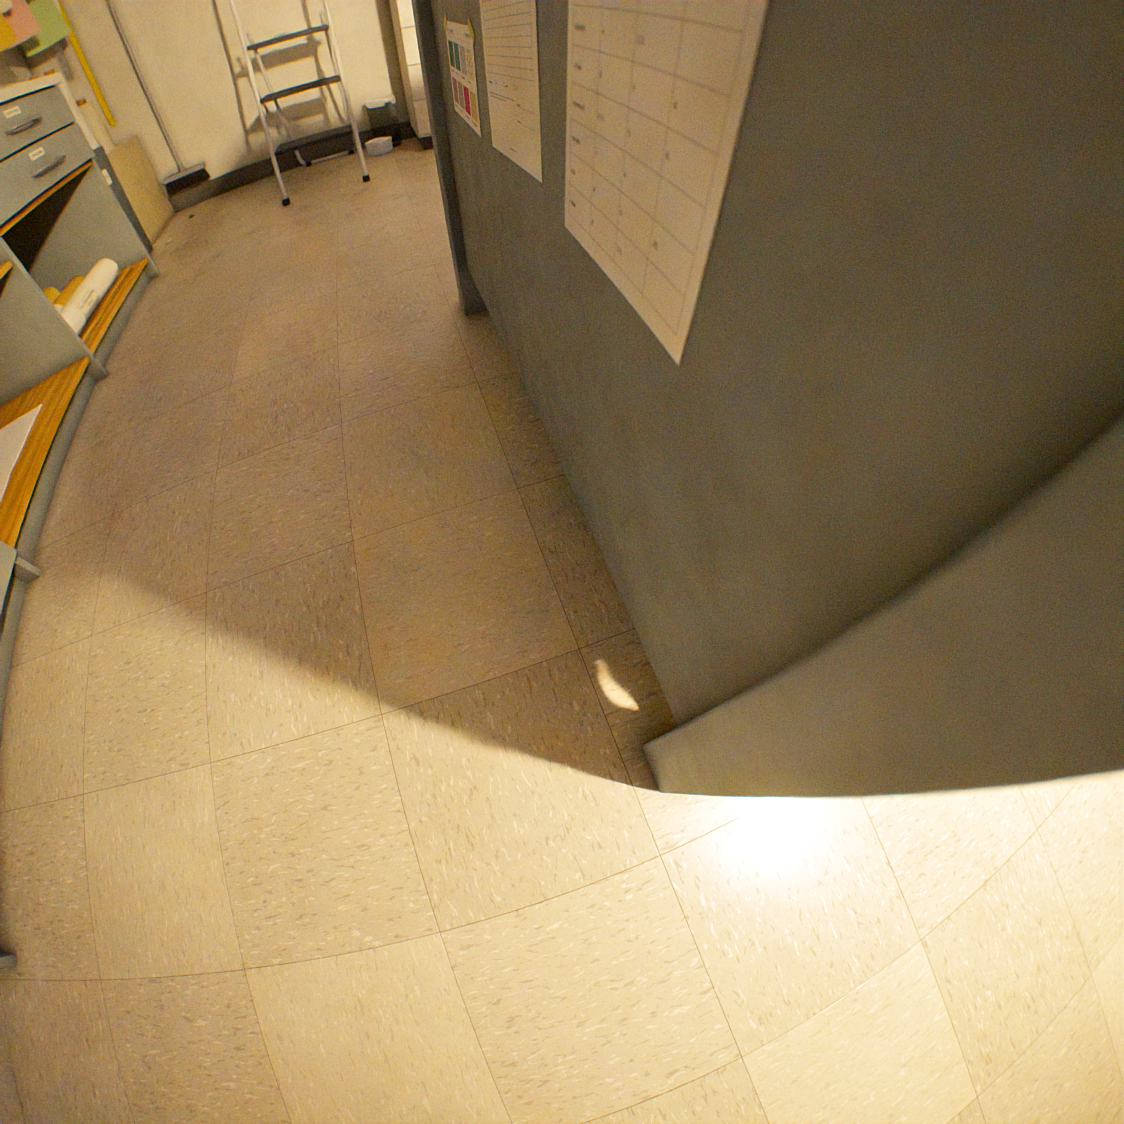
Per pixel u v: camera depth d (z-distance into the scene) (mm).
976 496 107
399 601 684
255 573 705
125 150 1304
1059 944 380
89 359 955
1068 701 71
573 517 756
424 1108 348
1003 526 83
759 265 162
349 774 559
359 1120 331
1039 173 57
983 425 98
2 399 866
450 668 634
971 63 56
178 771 541
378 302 1095
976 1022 352
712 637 328
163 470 828
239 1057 353
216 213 1687
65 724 555
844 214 114
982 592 92
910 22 62
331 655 640
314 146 1899
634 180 216
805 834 517
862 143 95
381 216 1416
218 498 785
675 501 322
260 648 642
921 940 427
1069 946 375
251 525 753
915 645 119
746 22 103
